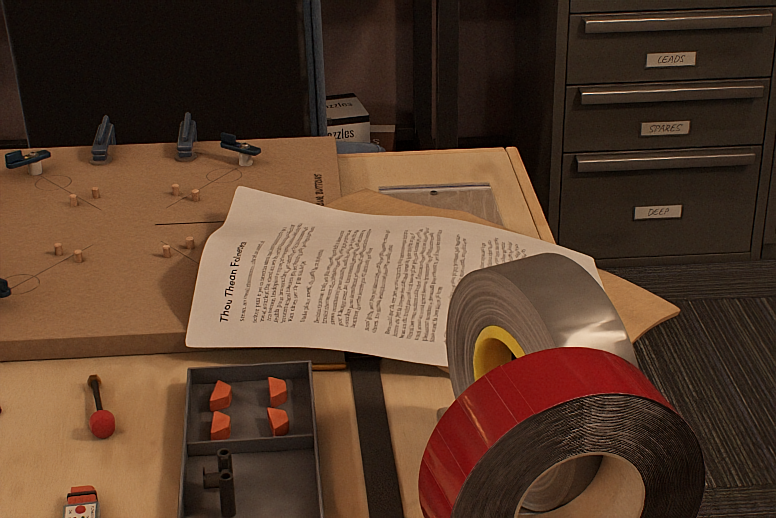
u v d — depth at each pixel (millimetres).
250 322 963
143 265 1058
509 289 766
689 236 2892
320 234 1068
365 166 1266
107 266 1057
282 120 1830
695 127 2777
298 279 980
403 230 1078
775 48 2713
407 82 3229
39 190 1184
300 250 1021
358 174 1250
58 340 964
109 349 971
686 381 2518
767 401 2456
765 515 2170
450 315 841
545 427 666
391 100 3247
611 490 736
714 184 2840
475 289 803
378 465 852
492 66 3227
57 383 944
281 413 888
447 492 679
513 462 670
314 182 1191
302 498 823
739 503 2198
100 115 1863
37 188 1188
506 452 666
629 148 2787
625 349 747
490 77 3239
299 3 1739
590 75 2708
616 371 694
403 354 943
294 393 925
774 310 2745
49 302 1008
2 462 863
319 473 824
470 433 678
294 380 940
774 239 2911
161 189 1183
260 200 1112
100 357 974
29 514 817
